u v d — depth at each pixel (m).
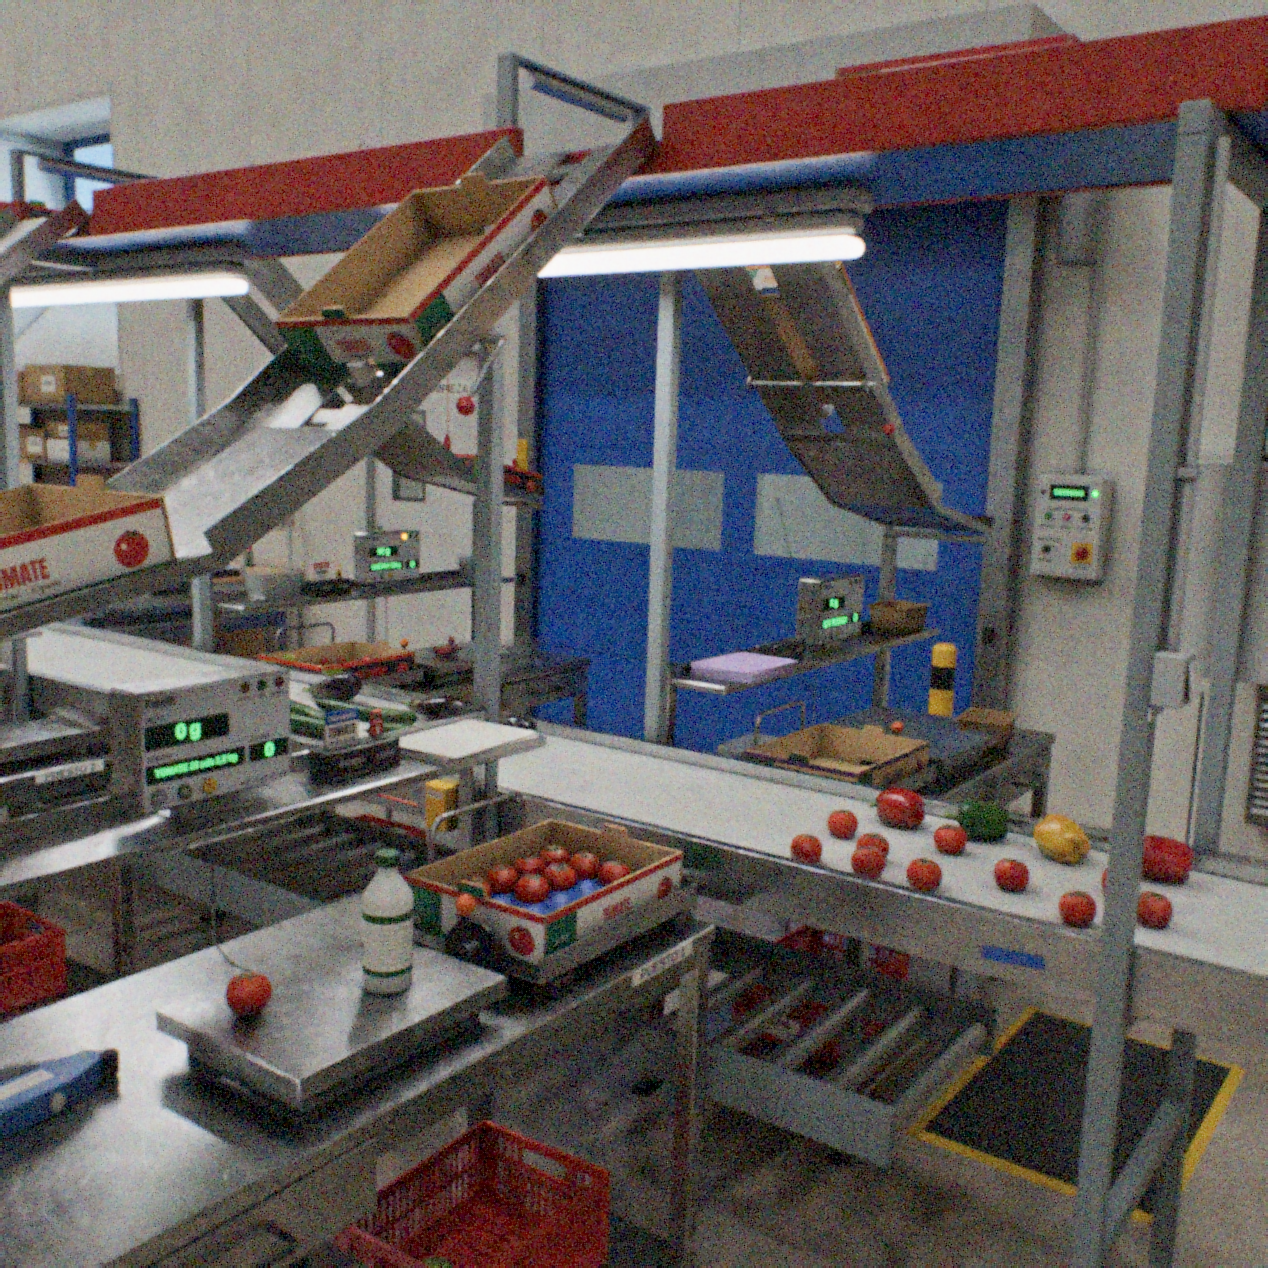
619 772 2.881
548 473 6.494
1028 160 2.078
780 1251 2.613
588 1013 1.992
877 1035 2.508
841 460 3.441
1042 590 5.139
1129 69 1.790
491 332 1.963
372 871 3.366
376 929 1.770
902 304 5.302
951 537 3.952
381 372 1.958
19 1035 1.777
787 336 3.072
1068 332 4.968
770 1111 2.316
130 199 3.175
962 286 5.145
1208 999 1.826
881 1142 2.188
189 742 1.842
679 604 6.100
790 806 2.659
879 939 2.126
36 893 3.723
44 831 1.785
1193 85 1.744
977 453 5.177
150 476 1.877
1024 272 4.915
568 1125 3.061
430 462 4.509
